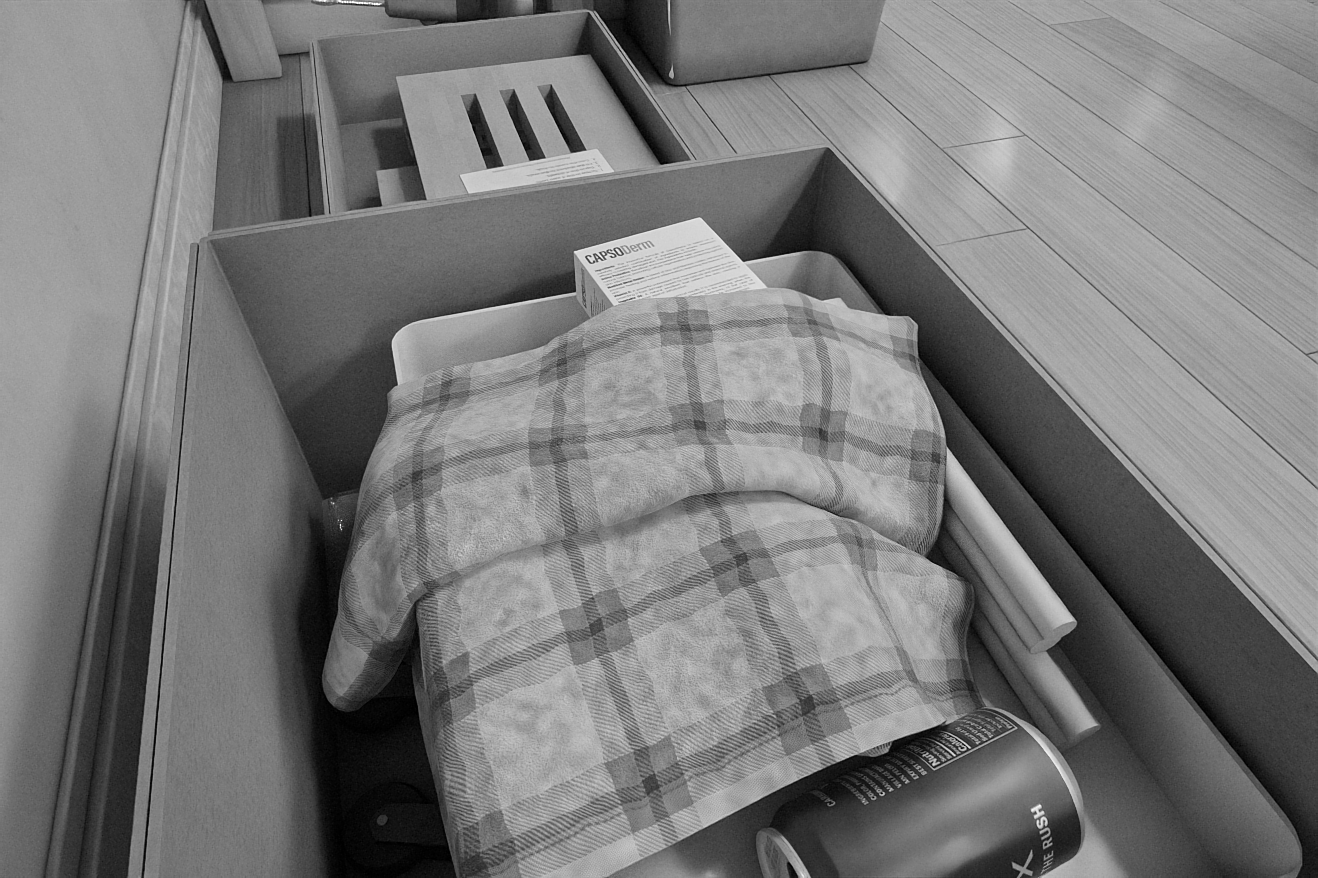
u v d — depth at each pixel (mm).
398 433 436
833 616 349
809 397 414
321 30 1210
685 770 326
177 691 296
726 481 376
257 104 1110
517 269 558
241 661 373
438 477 389
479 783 317
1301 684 312
